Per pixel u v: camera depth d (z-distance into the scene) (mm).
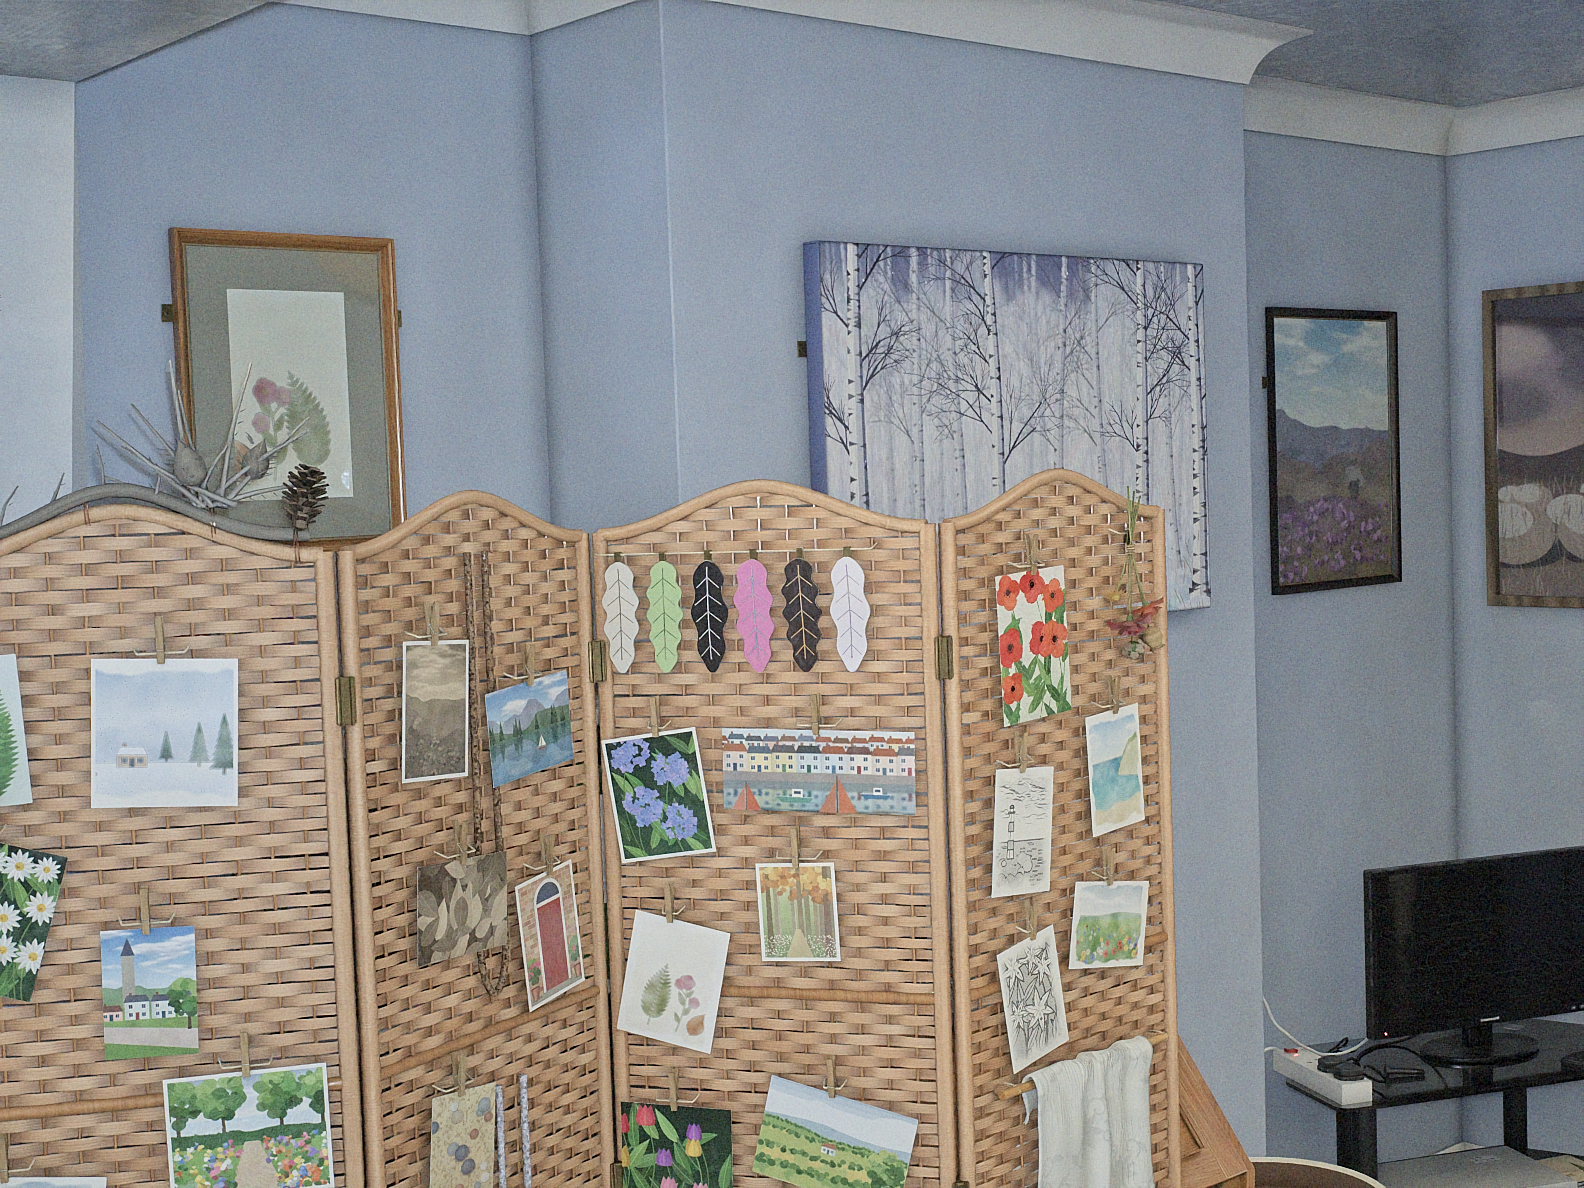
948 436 3203
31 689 2047
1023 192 3355
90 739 2060
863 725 2384
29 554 2042
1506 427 4656
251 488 2823
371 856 2148
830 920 2394
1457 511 4784
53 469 2244
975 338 3238
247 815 2100
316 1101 2111
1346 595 4525
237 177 2805
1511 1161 4191
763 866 2414
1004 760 2427
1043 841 2457
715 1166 2457
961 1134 2385
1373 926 4062
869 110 3129
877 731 2362
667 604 2424
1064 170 3419
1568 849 4208
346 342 2911
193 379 2763
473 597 2283
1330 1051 4215
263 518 2834
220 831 2093
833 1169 2414
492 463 3081
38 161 2226
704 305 2929
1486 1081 3992
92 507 2049
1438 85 4326
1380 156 4574
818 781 2387
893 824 2381
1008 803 2410
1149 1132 2574
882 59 3145
